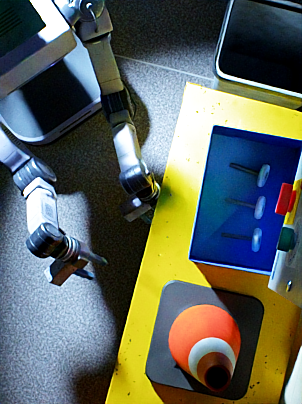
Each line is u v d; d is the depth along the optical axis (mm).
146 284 1816
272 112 1828
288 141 1743
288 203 1488
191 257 1772
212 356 1409
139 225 2742
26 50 1856
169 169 1826
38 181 1915
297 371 1721
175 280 1800
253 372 1805
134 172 1896
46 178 1955
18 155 1960
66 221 2745
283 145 1813
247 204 1789
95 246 2741
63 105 2500
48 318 2733
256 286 1813
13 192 2752
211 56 2761
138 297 1816
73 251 1776
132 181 1894
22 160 1968
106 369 2724
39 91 2503
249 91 2294
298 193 1457
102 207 2746
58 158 2754
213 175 1820
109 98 2081
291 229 1362
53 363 2727
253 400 1803
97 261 1861
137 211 2011
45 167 1992
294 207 1461
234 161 1821
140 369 1809
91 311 2732
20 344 2731
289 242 1360
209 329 1581
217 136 1824
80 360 2726
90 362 2725
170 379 1786
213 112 1830
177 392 1806
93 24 1951
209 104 1831
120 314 2730
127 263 2737
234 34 2543
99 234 2742
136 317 1814
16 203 2750
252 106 1829
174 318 1789
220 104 1831
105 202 2746
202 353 1449
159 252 1819
